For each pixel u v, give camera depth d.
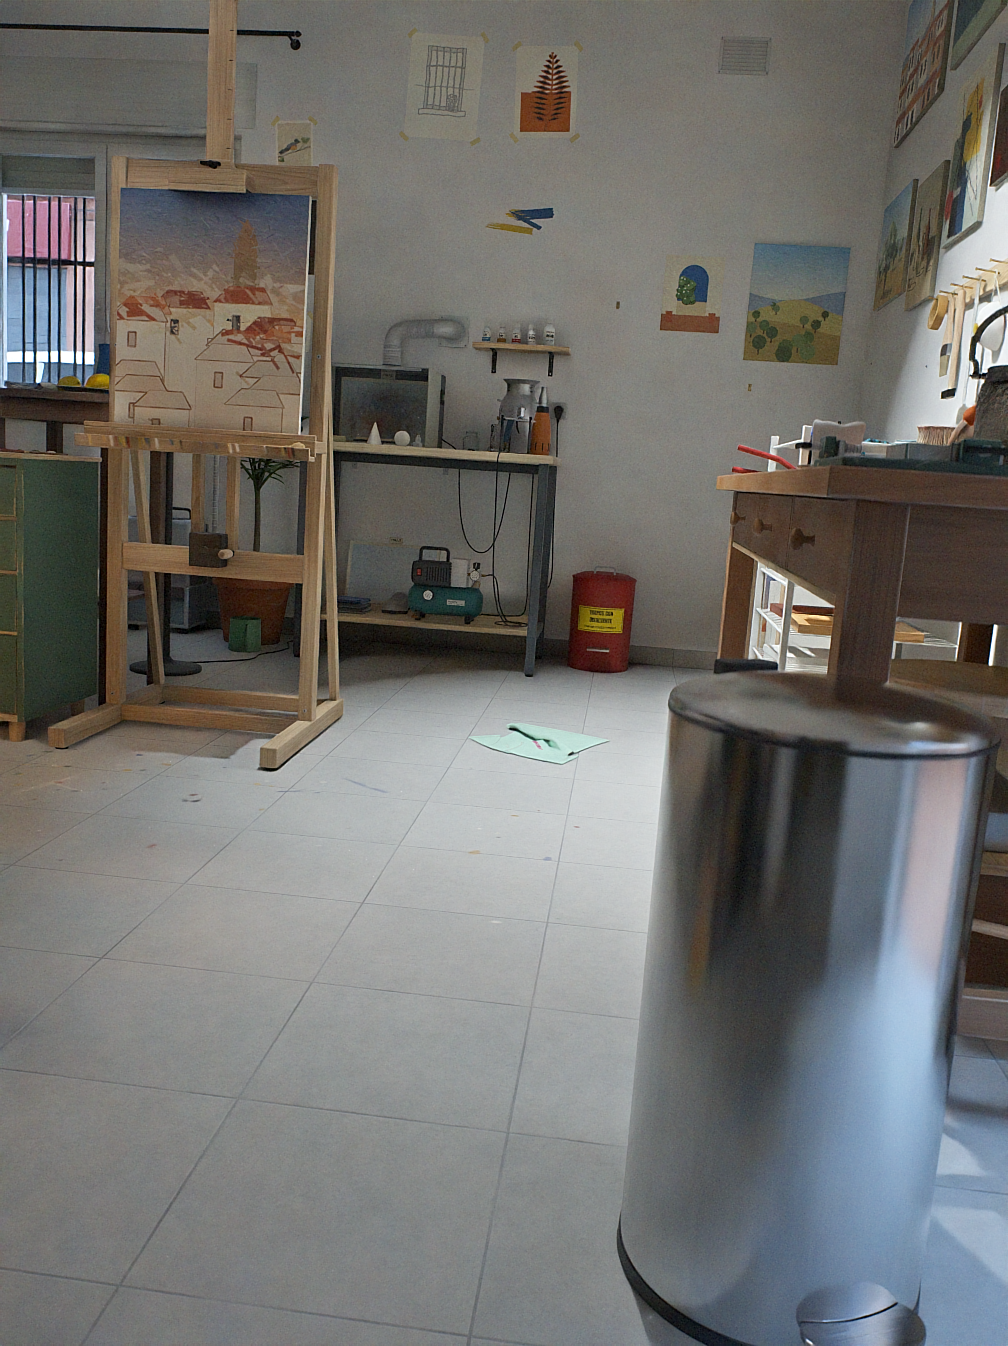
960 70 3.526
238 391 2.964
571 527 4.889
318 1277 1.087
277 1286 1.072
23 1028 1.513
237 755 2.976
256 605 4.697
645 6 4.529
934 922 0.959
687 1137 1.029
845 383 4.672
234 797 2.607
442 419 4.805
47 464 2.929
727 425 4.750
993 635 2.776
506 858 2.318
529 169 4.676
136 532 4.829
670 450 4.792
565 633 4.965
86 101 4.809
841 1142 0.974
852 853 0.931
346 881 2.129
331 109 4.725
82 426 5.058
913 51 4.132
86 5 4.768
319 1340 1.009
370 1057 1.500
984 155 3.128
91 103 4.808
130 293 2.962
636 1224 1.101
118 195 2.981
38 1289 1.046
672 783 1.042
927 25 3.943
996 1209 1.264
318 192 2.923
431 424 4.554
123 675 3.216
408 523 4.965
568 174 4.662
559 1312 1.063
